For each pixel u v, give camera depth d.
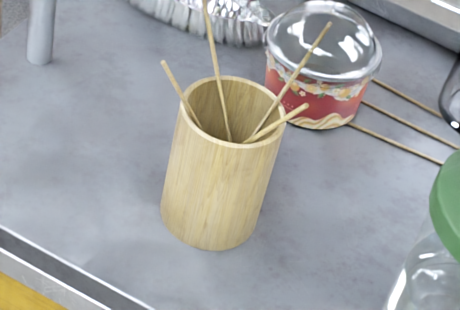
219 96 0.686
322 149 0.809
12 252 0.702
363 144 0.823
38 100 0.789
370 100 0.867
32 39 0.803
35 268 0.701
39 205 0.711
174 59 0.858
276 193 0.764
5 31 2.129
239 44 0.890
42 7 0.779
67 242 0.691
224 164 0.649
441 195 0.591
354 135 0.829
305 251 0.726
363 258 0.732
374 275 0.722
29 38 0.805
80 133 0.771
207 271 0.696
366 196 0.779
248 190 0.673
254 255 0.715
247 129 0.713
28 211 0.705
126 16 0.889
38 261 0.693
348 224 0.754
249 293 0.689
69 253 0.685
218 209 0.679
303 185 0.775
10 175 0.726
